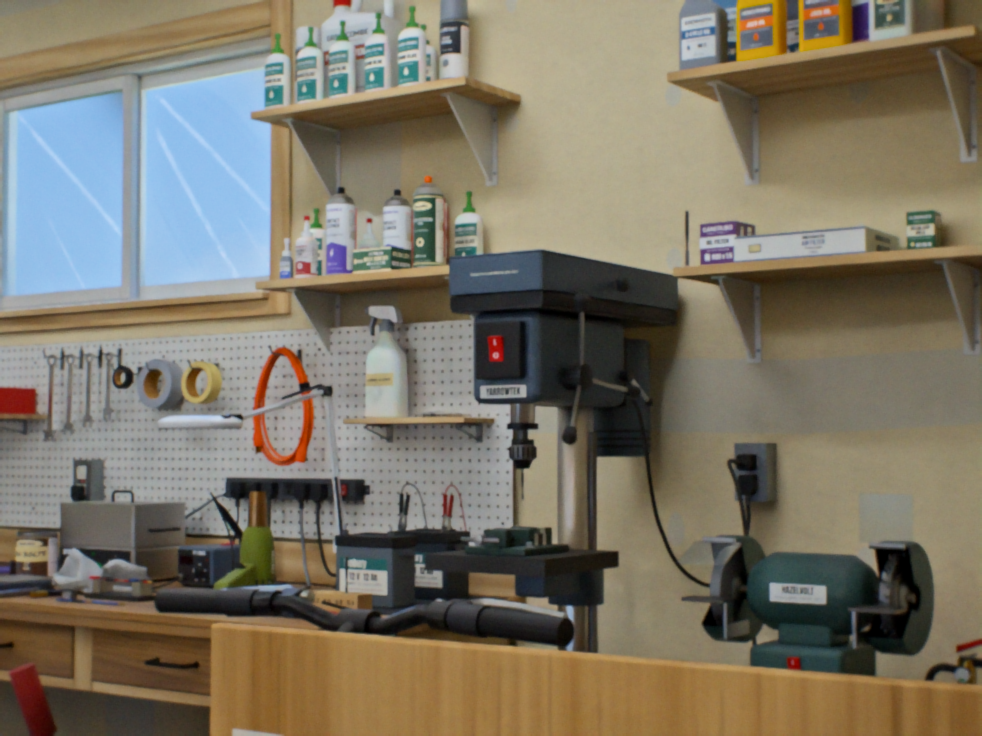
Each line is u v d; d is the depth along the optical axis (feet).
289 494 12.236
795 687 2.477
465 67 11.402
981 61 9.370
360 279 11.325
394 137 12.033
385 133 12.085
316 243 11.815
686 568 10.466
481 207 11.542
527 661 2.754
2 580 11.595
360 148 12.222
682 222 10.588
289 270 11.988
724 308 10.383
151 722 13.278
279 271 12.600
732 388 10.325
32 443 14.177
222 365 12.866
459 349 11.505
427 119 11.861
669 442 10.577
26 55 14.503
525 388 9.202
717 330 10.406
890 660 9.645
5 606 10.904
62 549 12.651
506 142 11.438
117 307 13.560
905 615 8.397
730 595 8.869
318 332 12.108
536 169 11.279
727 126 10.425
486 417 11.343
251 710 3.106
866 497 9.774
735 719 2.531
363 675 2.954
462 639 10.626
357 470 12.008
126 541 12.238
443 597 10.824
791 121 10.164
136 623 10.156
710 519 10.379
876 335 9.779
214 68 13.589
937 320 9.563
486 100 11.288
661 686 2.607
